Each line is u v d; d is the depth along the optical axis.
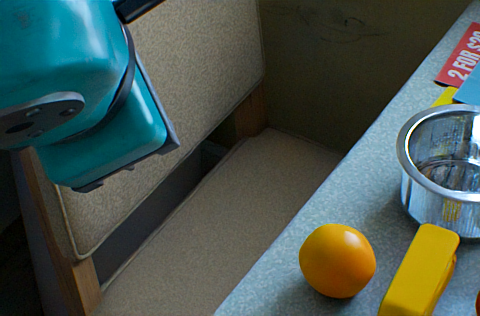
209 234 1.397
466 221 1.000
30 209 1.626
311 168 1.484
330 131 1.775
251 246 1.391
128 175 1.269
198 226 1.408
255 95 1.506
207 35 1.329
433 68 1.220
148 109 0.470
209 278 1.341
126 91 0.459
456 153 1.101
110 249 1.616
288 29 1.689
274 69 1.760
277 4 1.669
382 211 1.056
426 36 1.545
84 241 1.238
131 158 0.483
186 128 1.342
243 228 1.411
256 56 1.450
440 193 0.976
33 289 1.964
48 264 1.691
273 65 1.756
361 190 1.077
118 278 1.357
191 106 1.339
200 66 1.335
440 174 1.092
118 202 1.270
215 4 1.326
